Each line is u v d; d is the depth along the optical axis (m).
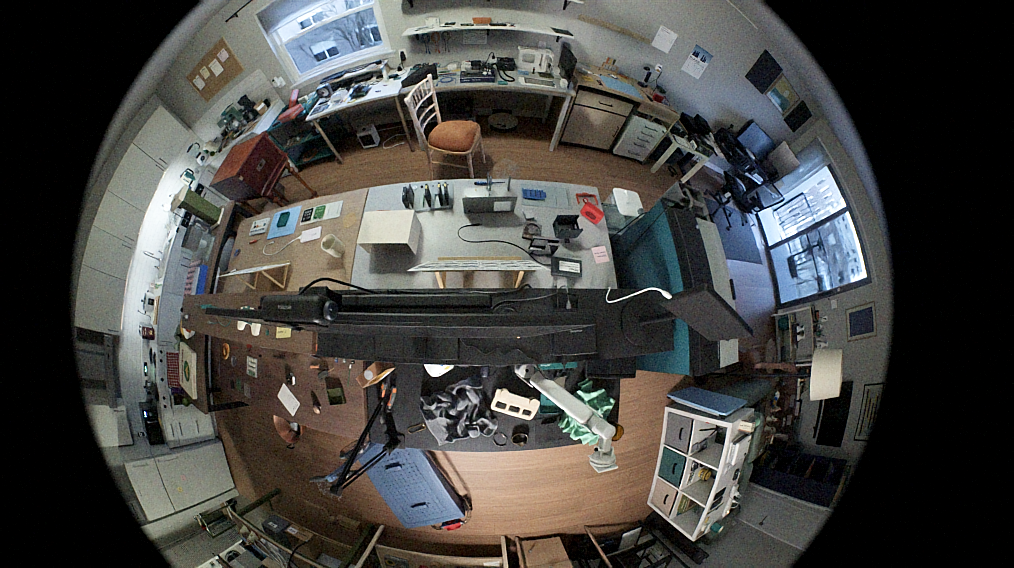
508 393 0.828
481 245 0.967
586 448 1.479
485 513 1.364
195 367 0.678
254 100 1.098
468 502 1.358
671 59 0.889
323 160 2.051
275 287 0.934
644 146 1.751
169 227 0.906
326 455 1.439
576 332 0.539
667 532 0.929
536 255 0.959
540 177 1.945
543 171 1.961
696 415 1.127
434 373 0.825
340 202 1.021
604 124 1.638
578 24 0.897
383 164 1.993
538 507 1.371
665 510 1.040
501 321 0.189
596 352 0.529
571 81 1.236
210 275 0.821
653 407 1.528
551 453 1.480
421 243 0.970
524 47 1.171
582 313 0.191
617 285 0.967
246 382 0.843
